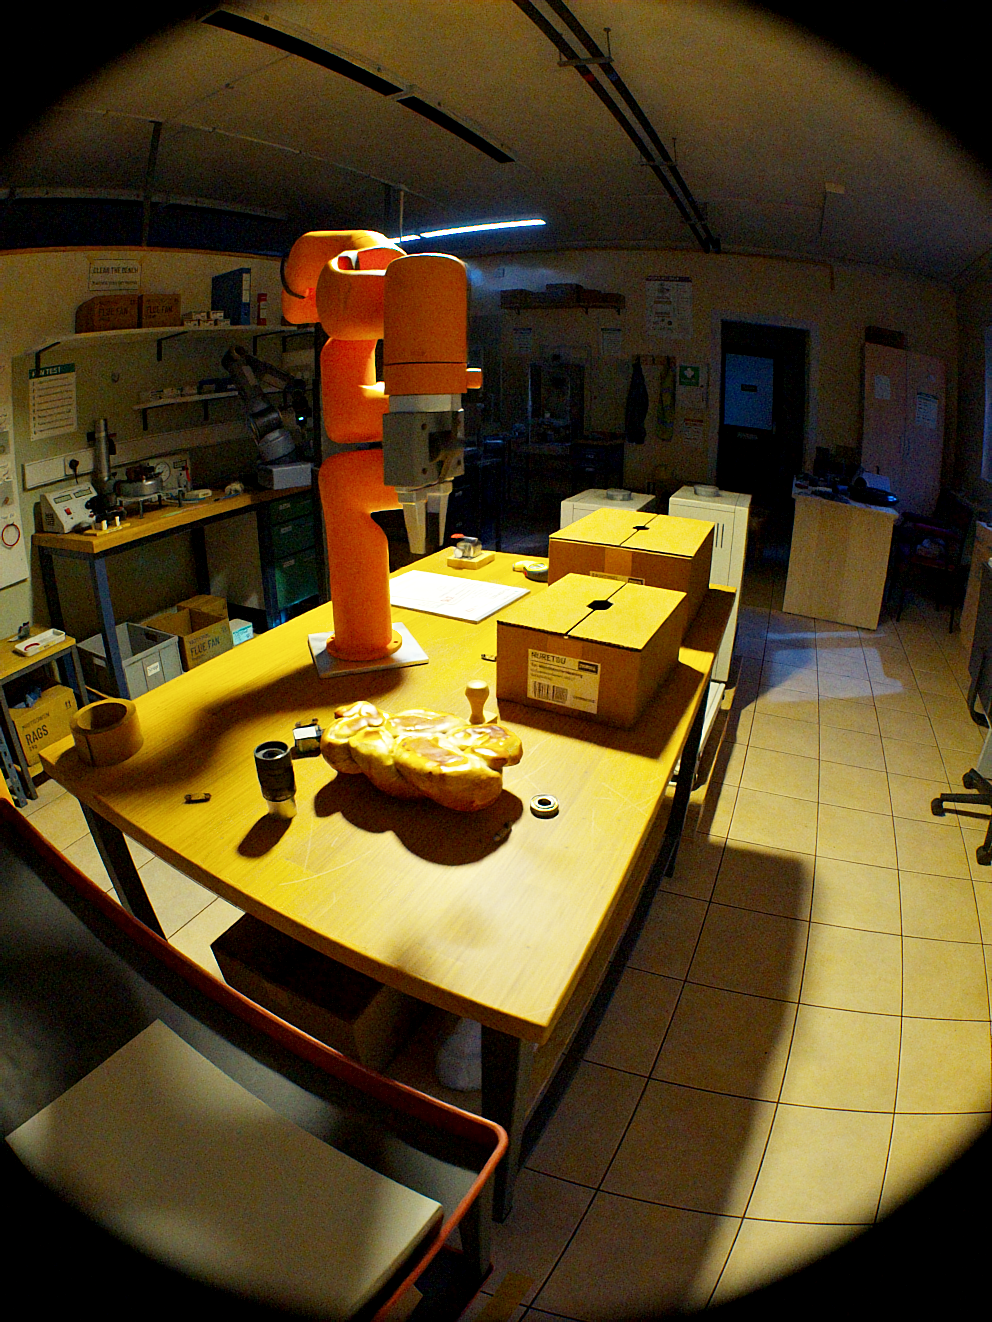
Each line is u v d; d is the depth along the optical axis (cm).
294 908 51.6
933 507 440.2
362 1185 25.3
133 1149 24.1
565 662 82.4
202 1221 20.5
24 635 195.2
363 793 68.6
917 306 409.7
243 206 357.7
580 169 325.5
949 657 306.2
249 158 270.3
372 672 97.6
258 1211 22.3
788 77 151.8
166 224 361.3
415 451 52.6
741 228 410.5
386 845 60.6
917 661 301.5
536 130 263.2
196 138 222.6
